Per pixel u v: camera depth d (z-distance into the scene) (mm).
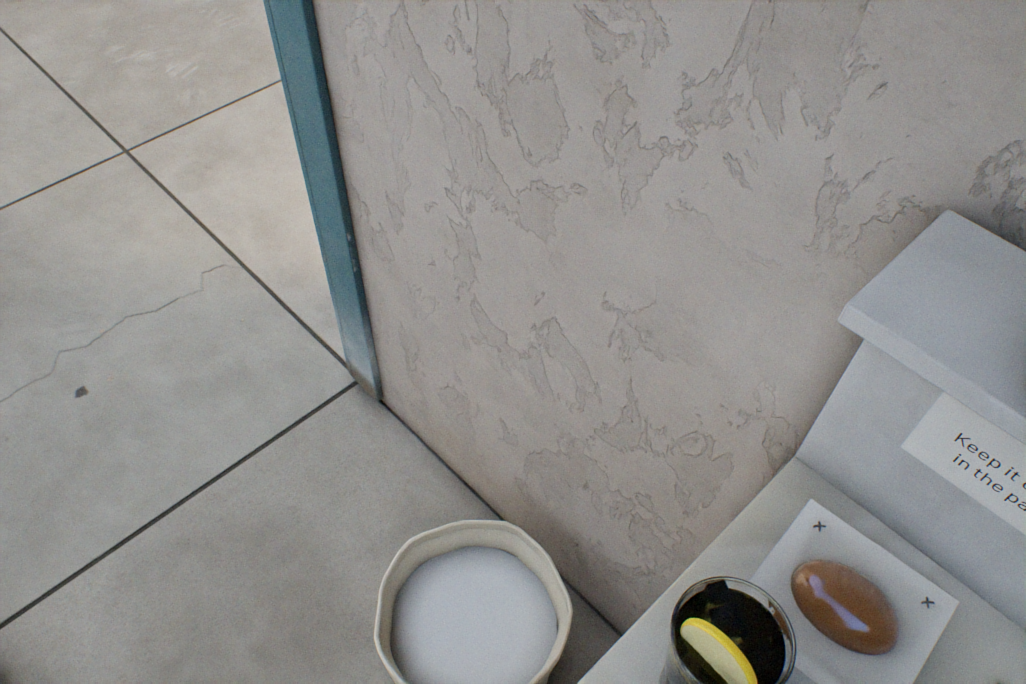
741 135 678
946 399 624
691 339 880
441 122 1010
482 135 960
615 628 1546
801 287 722
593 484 1265
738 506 995
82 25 2733
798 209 677
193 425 1787
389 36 989
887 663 635
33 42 2663
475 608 1318
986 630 699
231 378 1867
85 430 1770
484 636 1291
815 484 781
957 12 502
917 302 501
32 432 1763
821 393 778
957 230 542
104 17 2767
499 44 844
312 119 1242
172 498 1678
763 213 707
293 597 1559
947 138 551
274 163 2332
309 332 1962
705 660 545
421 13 915
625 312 944
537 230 985
